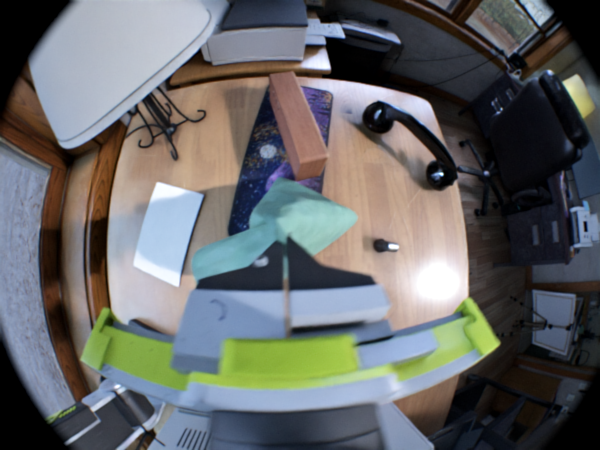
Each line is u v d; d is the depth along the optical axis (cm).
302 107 25.9
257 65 48.0
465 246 35.1
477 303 115.5
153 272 26.3
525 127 55.9
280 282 8.0
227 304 6.6
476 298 116.0
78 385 13.0
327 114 34.5
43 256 15.1
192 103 31.9
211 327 5.7
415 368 5.5
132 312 24.7
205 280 7.7
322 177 32.3
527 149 58.9
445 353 5.8
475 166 135.3
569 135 25.9
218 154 31.1
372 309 6.8
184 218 28.4
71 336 17.5
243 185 30.4
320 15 77.7
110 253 25.5
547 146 43.1
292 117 25.4
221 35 35.3
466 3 43.2
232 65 47.0
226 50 41.2
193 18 10.2
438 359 5.6
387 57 110.2
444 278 33.1
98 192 25.6
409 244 33.1
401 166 35.3
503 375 108.6
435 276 32.9
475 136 143.4
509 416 37.1
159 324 25.3
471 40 68.1
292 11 36.8
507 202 138.0
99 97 8.0
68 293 19.4
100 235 26.4
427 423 27.5
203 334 5.4
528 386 66.0
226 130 31.9
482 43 68.6
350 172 33.6
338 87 36.6
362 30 72.0
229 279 7.9
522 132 59.5
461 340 6.1
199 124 31.4
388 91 38.6
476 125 147.6
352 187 33.2
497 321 116.8
